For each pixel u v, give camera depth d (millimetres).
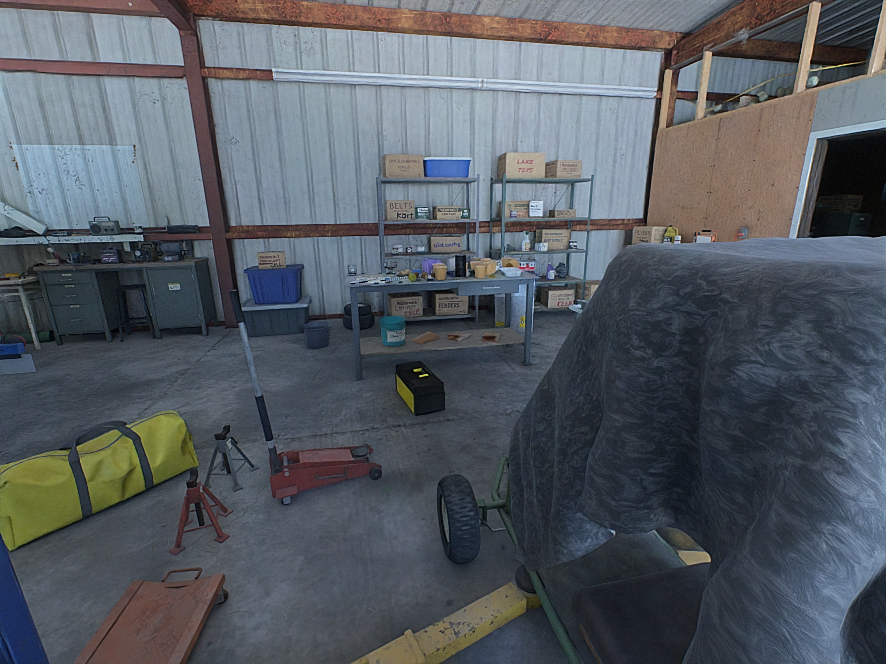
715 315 528
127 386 3498
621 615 1105
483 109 5363
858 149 6147
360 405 3102
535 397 1174
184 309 4803
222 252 4994
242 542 1819
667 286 602
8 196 4581
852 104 3448
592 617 1112
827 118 3639
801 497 390
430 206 5566
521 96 5415
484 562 1700
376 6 4694
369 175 5292
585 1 4736
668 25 5290
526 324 3777
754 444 470
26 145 4489
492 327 5128
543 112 5526
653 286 625
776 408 442
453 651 1286
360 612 1493
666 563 1454
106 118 4593
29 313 4410
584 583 1381
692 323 570
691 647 465
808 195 3872
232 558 1734
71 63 4236
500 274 3811
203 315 4863
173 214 4963
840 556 364
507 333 4119
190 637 1310
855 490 361
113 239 4611
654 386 628
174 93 4650
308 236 5147
